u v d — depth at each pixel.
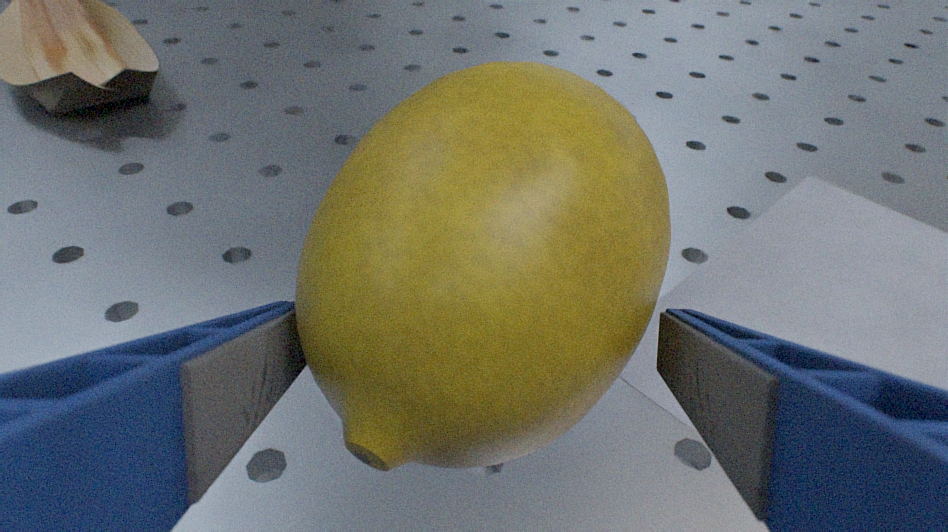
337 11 0.527
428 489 0.195
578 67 0.464
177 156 0.337
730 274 0.286
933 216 0.333
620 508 0.194
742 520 0.194
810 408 0.053
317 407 0.217
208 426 0.065
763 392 0.060
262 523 0.184
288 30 0.487
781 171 0.361
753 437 0.062
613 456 0.208
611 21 0.547
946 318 0.271
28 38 0.420
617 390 0.230
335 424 0.212
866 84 0.467
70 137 0.346
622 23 0.547
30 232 0.281
